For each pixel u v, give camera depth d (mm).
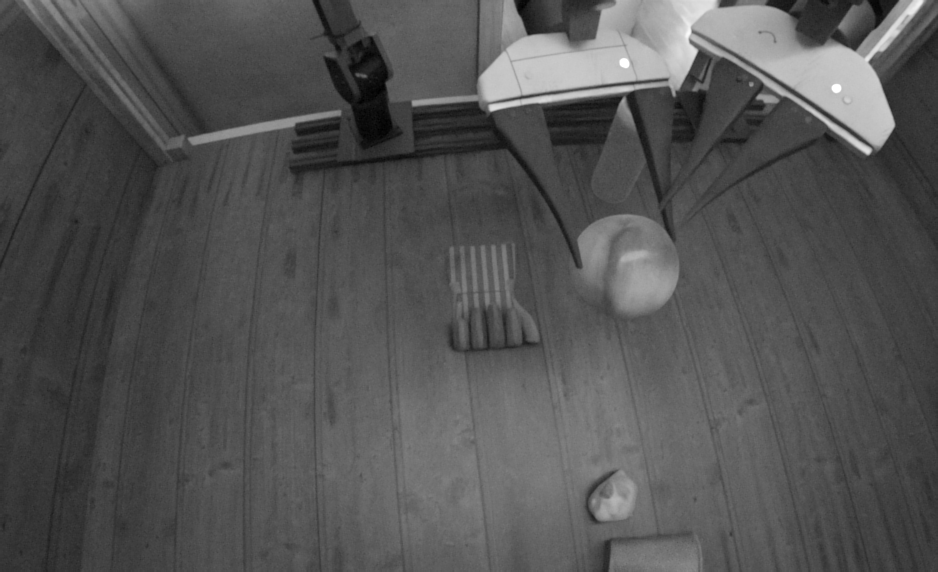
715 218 684
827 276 634
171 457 527
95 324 569
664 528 485
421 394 569
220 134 793
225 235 682
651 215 686
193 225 694
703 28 267
